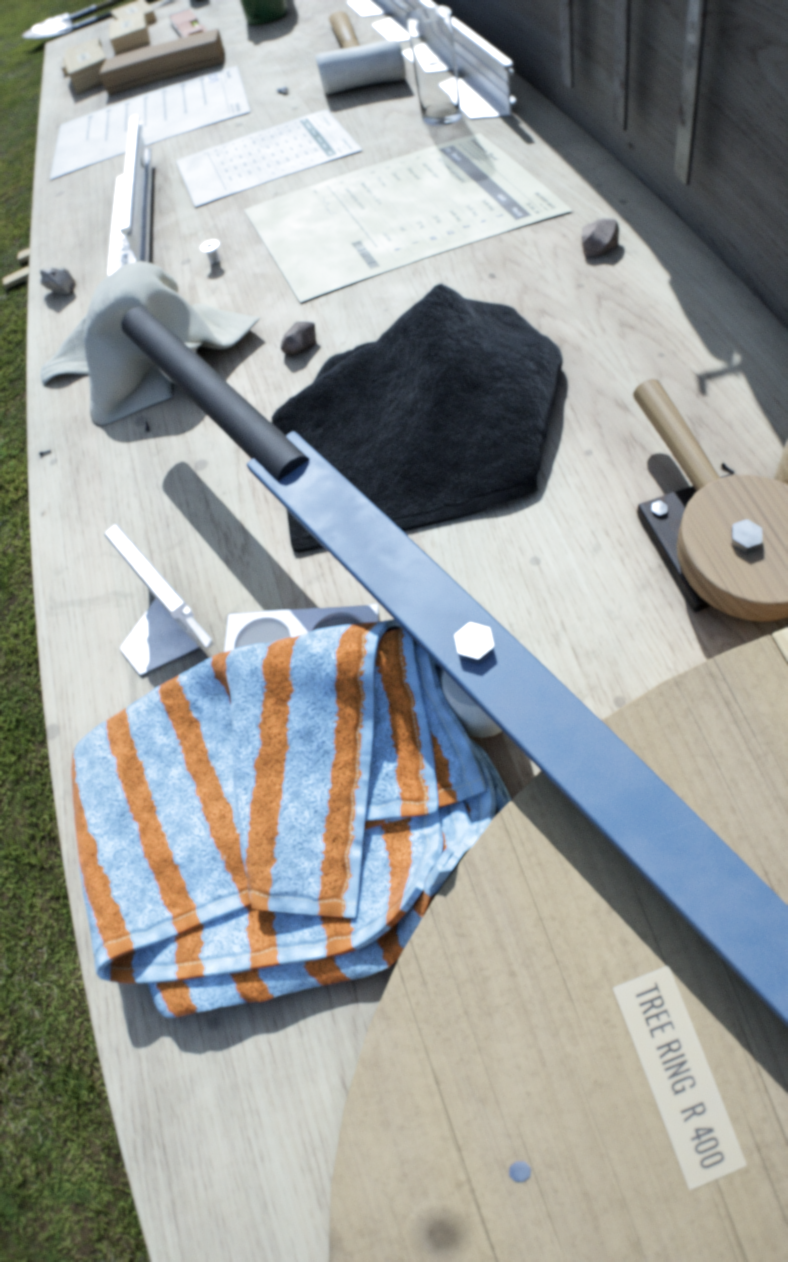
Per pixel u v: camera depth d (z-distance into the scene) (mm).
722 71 549
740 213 628
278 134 924
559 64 811
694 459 532
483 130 861
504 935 393
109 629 591
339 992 448
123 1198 1116
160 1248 385
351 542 477
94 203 915
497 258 731
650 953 377
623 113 690
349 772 472
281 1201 393
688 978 368
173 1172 407
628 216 742
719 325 652
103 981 468
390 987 388
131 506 646
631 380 633
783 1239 298
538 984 379
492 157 823
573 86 765
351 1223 334
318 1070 428
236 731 476
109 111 1069
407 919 427
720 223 666
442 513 590
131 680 567
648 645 522
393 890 447
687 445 537
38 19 4109
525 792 426
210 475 648
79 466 679
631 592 542
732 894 352
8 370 2123
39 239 895
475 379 601
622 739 432
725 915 348
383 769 480
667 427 548
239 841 468
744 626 518
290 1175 400
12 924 1365
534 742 403
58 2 4240
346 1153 351
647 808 378
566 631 536
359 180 834
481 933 395
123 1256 1066
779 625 514
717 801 407
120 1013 457
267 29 1150
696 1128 332
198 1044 443
